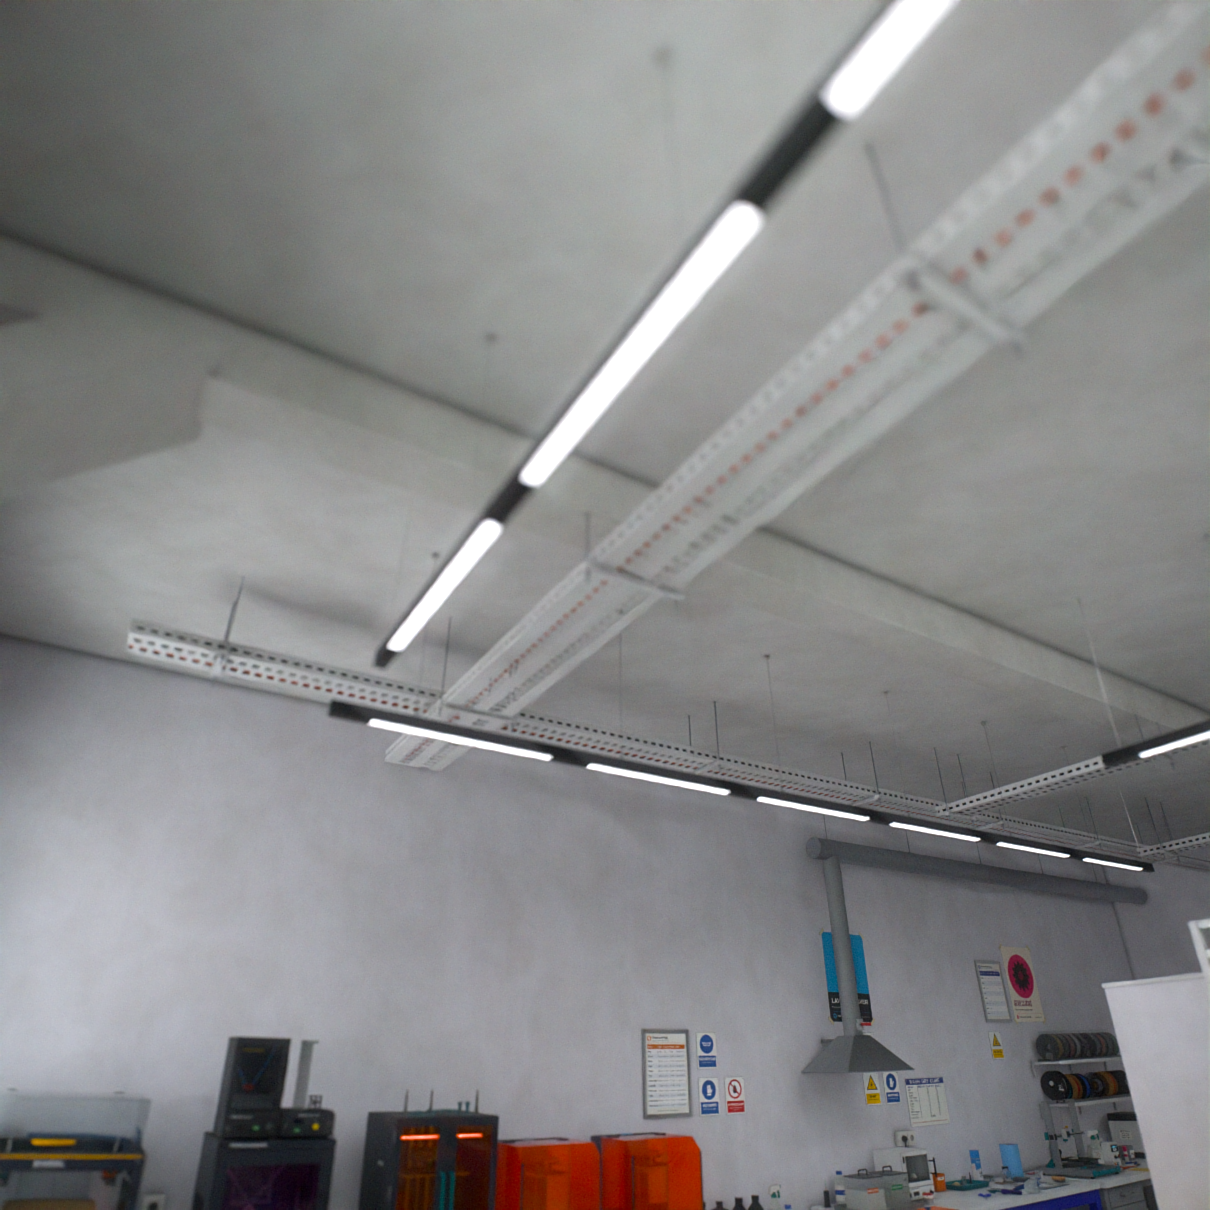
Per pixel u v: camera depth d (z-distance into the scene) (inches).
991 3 57.61
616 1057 173.60
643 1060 176.07
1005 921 264.69
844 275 79.34
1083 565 125.95
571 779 199.29
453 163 69.19
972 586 131.62
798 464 79.65
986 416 96.73
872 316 63.64
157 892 141.78
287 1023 143.56
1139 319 83.38
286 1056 122.47
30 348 66.55
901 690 168.42
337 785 167.91
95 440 76.61
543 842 187.57
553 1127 159.96
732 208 42.62
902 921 238.77
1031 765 212.32
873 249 76.67
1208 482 107.35
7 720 140.66
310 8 58.12
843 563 124.96
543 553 123.12
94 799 142.82
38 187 70.02
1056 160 51.90
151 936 138.27
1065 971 270.39
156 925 139.43
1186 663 157.69
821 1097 196.49
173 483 107.79
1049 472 105.90
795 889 222.02
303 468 105.31
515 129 66.60
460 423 94.81
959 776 219.87
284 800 160.83
